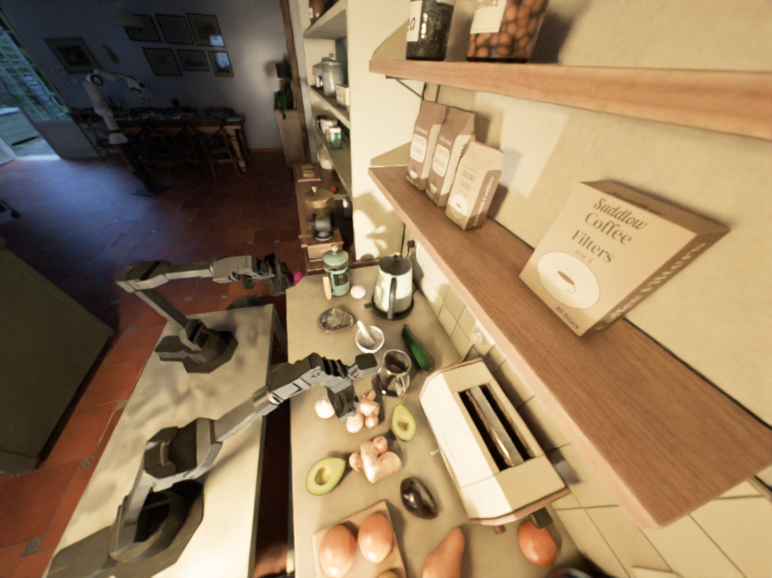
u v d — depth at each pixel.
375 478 0.552
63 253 2.591
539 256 0.375
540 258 0.374
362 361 0.539
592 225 0.296
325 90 1.333
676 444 0.239
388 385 0.695
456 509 0.541
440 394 0.564
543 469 0.448
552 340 0.326
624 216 0.263
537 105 0.443
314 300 0.992
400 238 1.172
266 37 4.406
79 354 1.526
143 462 0.420
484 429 0.521
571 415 0.256
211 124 3.691
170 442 0.448
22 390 1.219
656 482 0.216
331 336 0.866
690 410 0.264
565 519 0.520
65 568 0.536
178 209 3.407
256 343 1.034
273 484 1.256
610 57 0.334
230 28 4.216
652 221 0.242
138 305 2.102
